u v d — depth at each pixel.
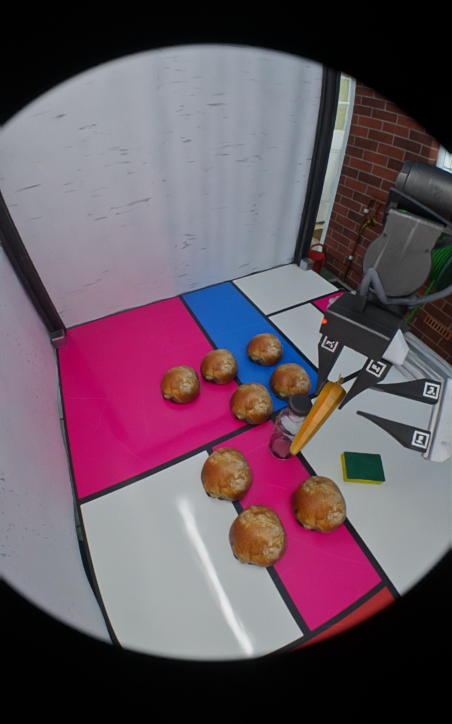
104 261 0.773
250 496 0.508
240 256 0.969
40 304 0.721
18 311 0.575
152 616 0.375
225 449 0.528
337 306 0.263
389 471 0.525
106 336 0.824
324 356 0.361
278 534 0.415
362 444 0.570
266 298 0.938
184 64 0.513
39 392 0.562
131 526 0.473
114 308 0.892
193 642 0.347
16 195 0.561
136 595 0.397
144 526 0.474
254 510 0.451
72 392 0.683
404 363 0.682
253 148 0.723
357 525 0.461
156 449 0.577
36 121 0.475
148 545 0.452
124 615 0.374
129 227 0.735
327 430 0.597
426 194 0.226
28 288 0.675
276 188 0.846
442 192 0.215
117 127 0.560
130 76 0.493
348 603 0.373
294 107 0.682
